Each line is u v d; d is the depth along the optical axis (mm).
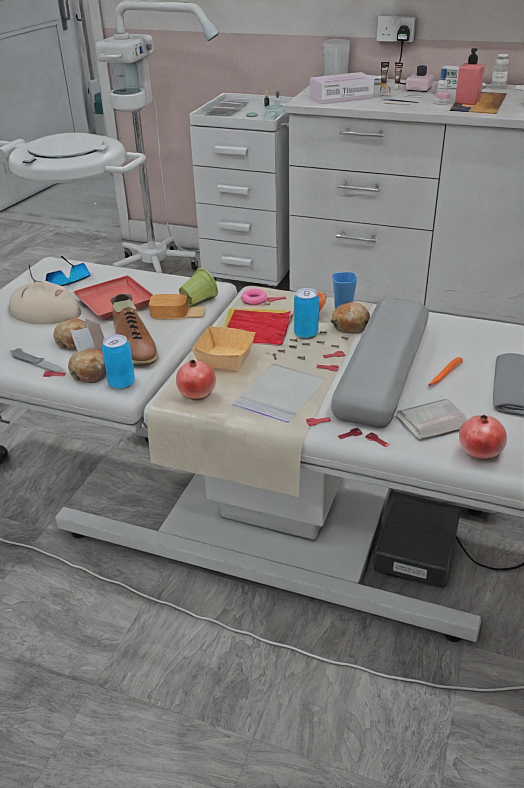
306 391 1754
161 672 1852
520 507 1496
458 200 2818
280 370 1831
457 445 1577
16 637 1950
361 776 1628
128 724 1742
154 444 1744
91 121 5261
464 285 2999
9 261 3871
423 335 1951
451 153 2732
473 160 2719
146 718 1753
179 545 2102
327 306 2093
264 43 3237
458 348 1894
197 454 1711
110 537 2169
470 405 1693
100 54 3024
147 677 1842
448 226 2887
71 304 2064
